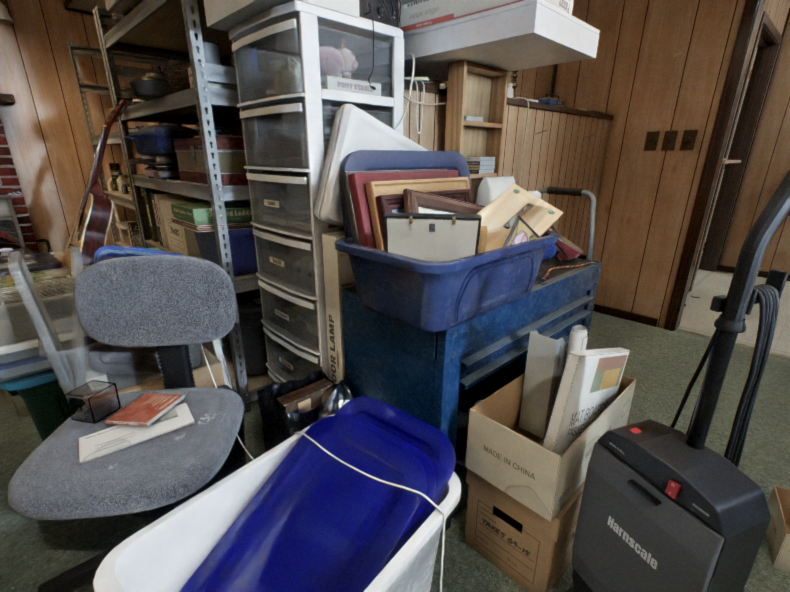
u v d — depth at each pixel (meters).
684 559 0.707
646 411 1.929
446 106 1.679
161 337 1.178
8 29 2.801
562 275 1.495
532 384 1.248
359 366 1.365
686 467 0.723
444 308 0.971
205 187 1.617
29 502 0.851
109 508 0.856
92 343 1.336
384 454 1.064
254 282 1.781
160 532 0.838
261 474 1.013
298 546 1.053
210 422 1.082
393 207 1.139
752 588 1.150
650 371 2.287
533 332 1.224
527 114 2.041
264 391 1.351
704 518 0.679
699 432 0.758
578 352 0.980
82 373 1.479
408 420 1.237
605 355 1.068
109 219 2.123
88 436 1.025
